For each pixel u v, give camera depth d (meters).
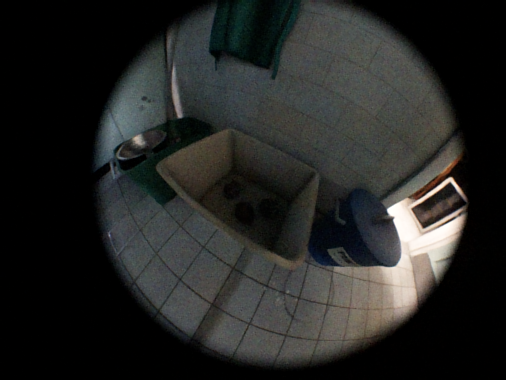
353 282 0.349
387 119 0.211
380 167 0.303
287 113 0.333
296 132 0.366
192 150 0.294
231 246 0.354
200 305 0.180
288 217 0.451
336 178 0.417
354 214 0.240
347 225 0.253
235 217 0.436
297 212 0.361
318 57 0.191
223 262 0.306
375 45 0.112
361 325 0.194
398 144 0.230
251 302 0.240
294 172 0.440
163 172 0.193
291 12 0.112
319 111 0.289
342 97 0.237
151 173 0.241
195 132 0.512
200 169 0.365
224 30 0.125
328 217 0.366
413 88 0.124
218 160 0.449
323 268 0.384
